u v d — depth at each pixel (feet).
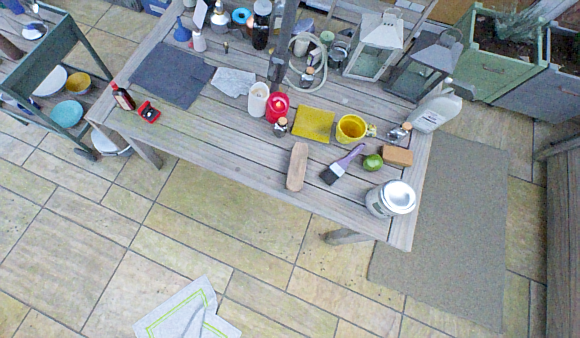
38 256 5.314
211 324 4.840
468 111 6.641
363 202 3.355
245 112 3.847
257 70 4.133
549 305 4.775
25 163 6.064
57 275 5.184
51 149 6.199
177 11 4.608
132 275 5.189
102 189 5.842
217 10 4.131
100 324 4.876
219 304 5.020
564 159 5.543
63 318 4.911
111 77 5.661
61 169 6.013
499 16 5.555
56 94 5.864
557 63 5.479
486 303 5.013
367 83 4.049
